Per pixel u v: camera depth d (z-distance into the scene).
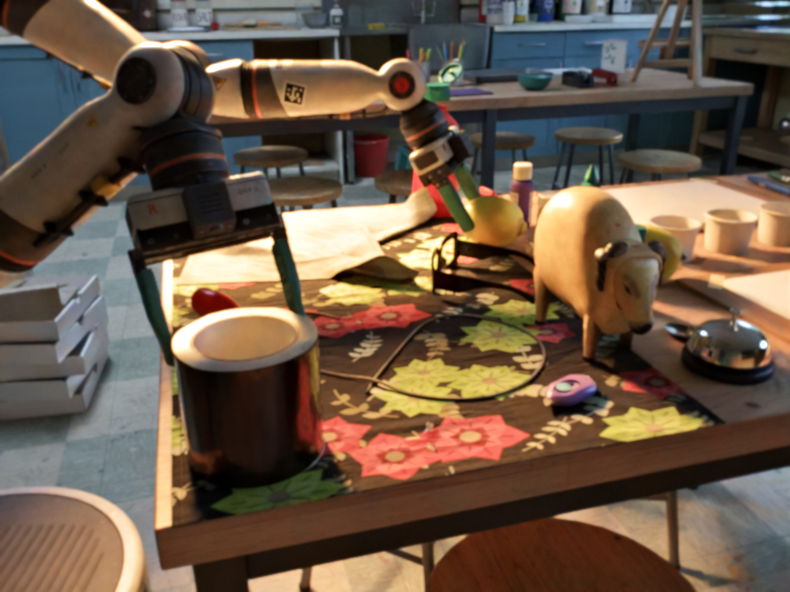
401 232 1.109
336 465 0.568
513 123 4.590
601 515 1.620
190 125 0.568
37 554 1.157
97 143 0.585
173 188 0.566
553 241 0.734
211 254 1.032
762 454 0.688
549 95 2.612
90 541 1.184
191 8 4.361
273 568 0.578
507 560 0.859
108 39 0.954
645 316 0.671
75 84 3.821
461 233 1.114
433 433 0.608
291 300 0.601
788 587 1.419
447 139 1.010
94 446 1.890
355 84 0.974
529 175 1.103
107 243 3.447
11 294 1.941
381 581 1.445
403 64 0.969
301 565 0.585
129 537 1.190
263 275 0.952
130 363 2.316
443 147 0.986
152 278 0.558
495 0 4.448
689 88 2.759
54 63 3.759
